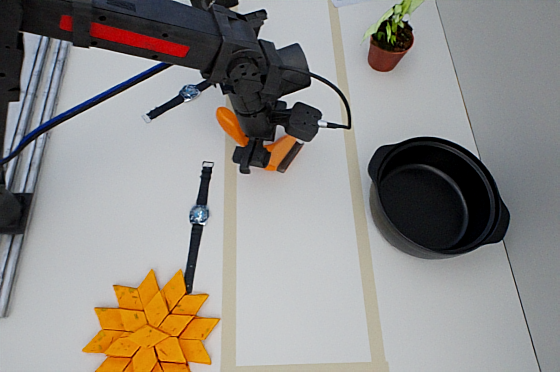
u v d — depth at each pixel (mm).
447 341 622
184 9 412
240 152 624
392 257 672
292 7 896
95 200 669
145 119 743
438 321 634
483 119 758
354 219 694
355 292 642
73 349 573
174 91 774
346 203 706
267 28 863
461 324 635
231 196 693
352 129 772
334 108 790
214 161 718
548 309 599
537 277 621
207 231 663
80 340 579
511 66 677
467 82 811
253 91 497
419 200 710
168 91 773
